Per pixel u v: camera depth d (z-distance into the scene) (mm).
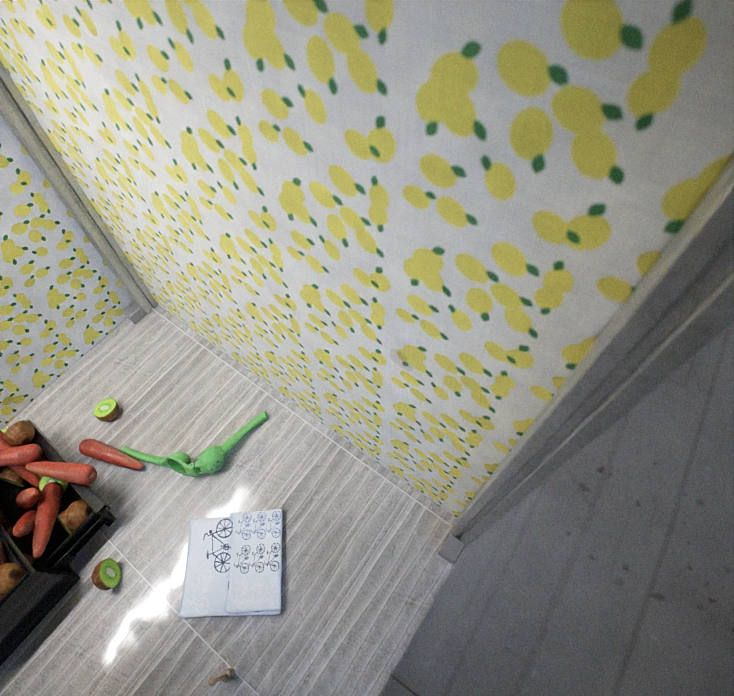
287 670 765
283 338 757
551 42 208
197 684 755
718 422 1831
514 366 412
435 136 287
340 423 917
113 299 1120
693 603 1483
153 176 611
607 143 225
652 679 1373
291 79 327
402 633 791
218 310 881
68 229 932
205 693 748
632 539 1604
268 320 739
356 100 305
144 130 530
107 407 1009
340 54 286
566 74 214
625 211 245
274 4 288
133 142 573
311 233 465
